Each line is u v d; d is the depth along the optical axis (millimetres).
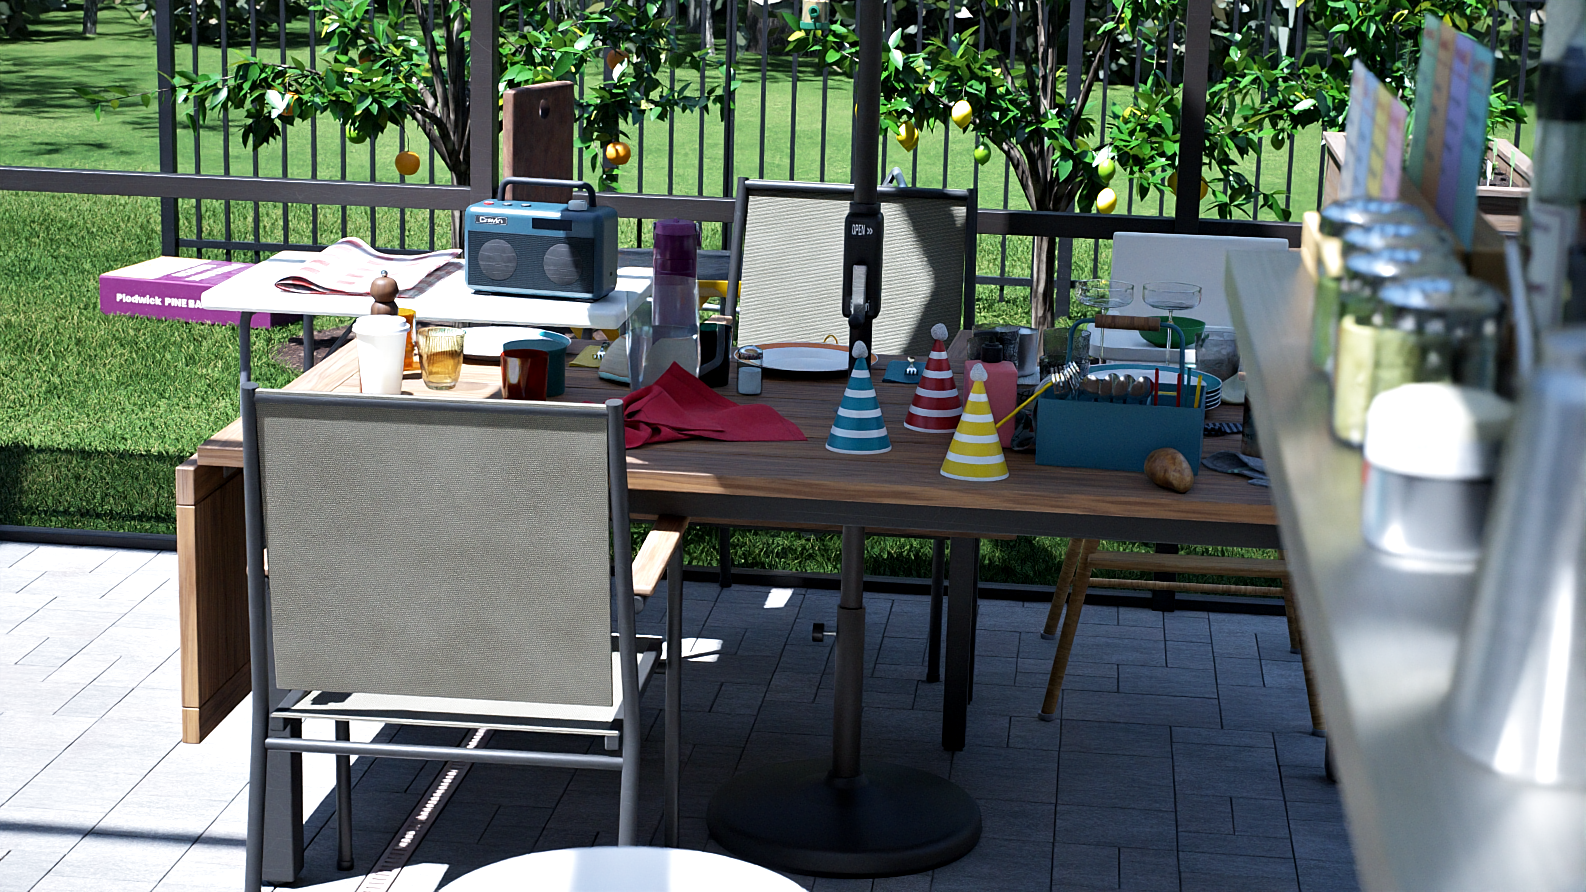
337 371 4763
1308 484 1214
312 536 3805
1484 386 1438
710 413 4504
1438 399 1098
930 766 5055
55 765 4931
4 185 6194
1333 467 1247
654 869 1982
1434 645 980
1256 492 4089
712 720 5276
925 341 5923
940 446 4330
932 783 4805
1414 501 1089
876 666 5639
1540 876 767
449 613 3835
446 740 5120
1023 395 4359
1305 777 5054
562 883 1961
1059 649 5333
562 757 3893
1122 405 4181
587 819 4744
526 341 4661
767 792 4718
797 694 5445
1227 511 4026
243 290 5570
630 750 3879
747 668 5601
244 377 5607
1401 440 1088
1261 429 1406
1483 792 832
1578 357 832
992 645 5803
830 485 4087
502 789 4874
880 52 4424
